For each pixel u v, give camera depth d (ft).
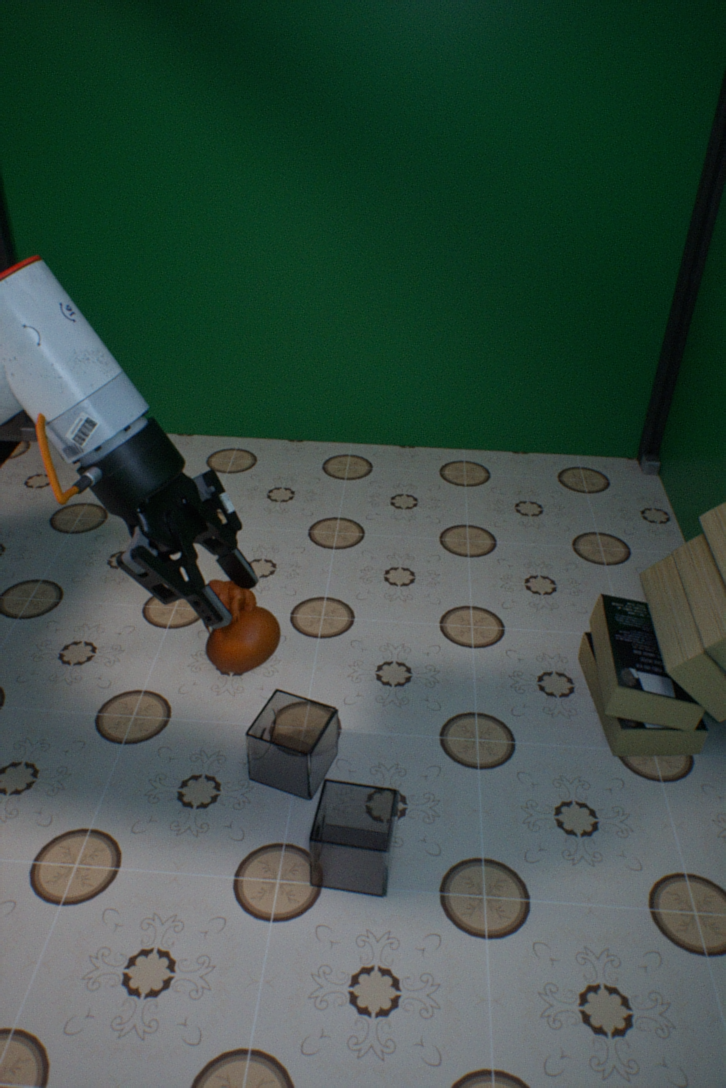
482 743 3.524
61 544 4.570
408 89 4.364
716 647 3.135
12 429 8.326
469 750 3.493
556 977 2.747
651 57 4.212
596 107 4.350
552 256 4.776
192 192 4.719
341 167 4.594
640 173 4.508
